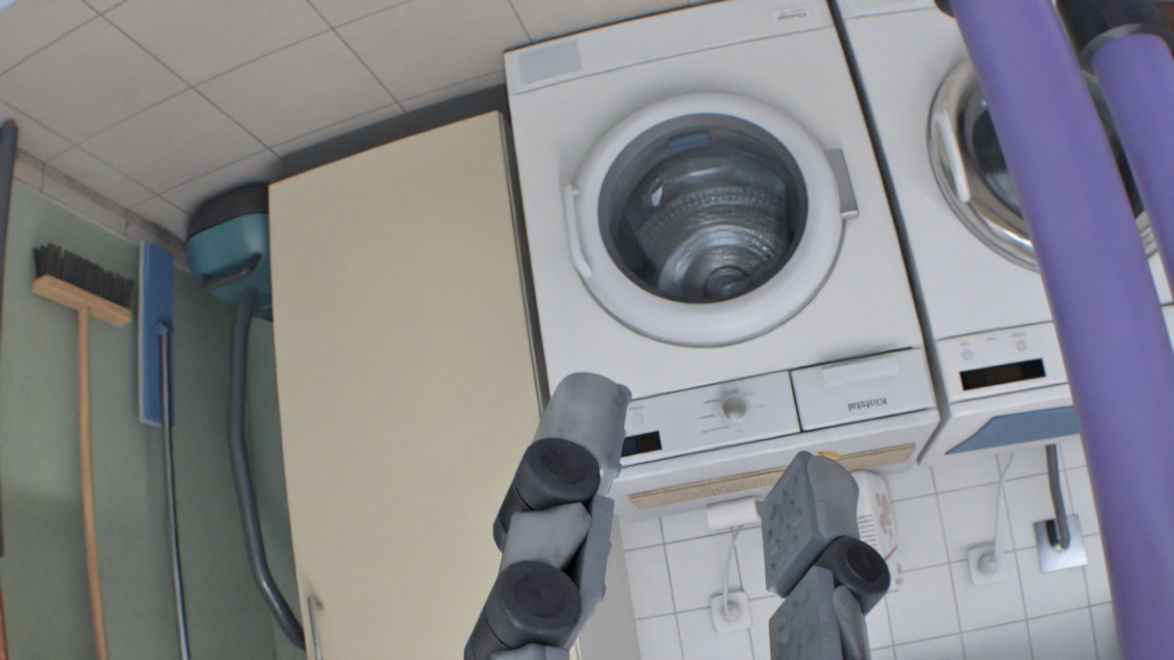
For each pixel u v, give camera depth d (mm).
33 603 1474
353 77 1636
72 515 1621
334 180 1747
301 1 1366
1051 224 131
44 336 1584
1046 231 132
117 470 1784
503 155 1687
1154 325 125
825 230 1467
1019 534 2007
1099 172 127
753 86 1552
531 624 131
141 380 1818
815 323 1506
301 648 1998
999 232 1403
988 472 2029
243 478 1907
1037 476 2008
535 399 1639
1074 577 1978
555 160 1604
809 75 1536
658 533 2147
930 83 1477
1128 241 127
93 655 1618
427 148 1715
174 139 1668
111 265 1819
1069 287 130
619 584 2042
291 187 1765
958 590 2024
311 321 1730
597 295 1545
